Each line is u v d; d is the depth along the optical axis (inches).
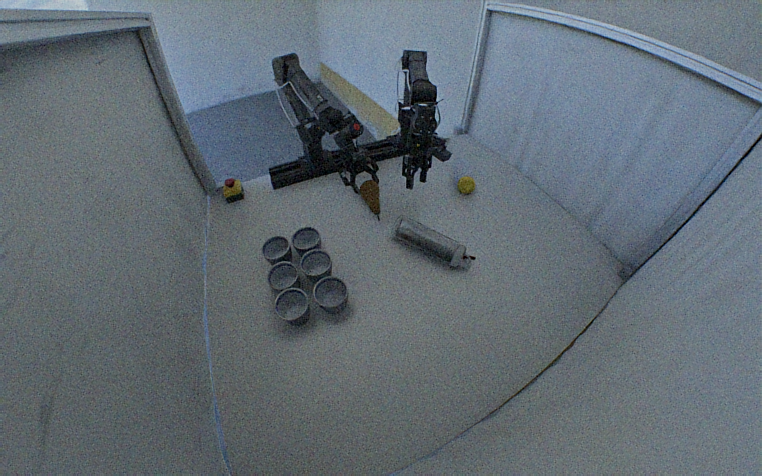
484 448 10.41
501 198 37.22
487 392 18.65
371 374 19.84
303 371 19.57
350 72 123.51
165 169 21.93
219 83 156.08
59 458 3.66
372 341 22.00
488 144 48.36
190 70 138.15
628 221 26.90
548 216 34.88
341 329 22.66
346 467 14.31
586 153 30.14
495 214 34.60
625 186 26.07
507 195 37.84
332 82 163.19
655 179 21.99
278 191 36.44
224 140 120.50
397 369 20.24
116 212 12.48
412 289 26.05
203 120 144.15
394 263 28.30
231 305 23.30
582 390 9.47
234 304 23.42
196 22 118.43
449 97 61.12
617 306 19.33
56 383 4.90
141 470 6.58
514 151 42.78
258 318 22.67
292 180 37.36
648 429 3.69
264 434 15.36
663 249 20.58
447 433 16.36
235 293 24.33
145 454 7.40
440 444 15.75
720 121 13.39
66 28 6.45
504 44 35.21
